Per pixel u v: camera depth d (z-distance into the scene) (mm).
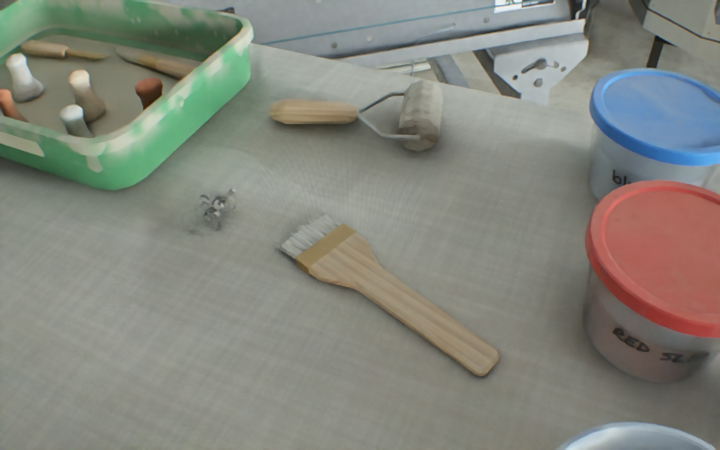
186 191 505
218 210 473
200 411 360
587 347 391
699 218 362
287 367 381
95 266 444
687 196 376
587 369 379
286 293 425
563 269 439
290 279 434
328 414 358
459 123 574
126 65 651
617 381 372
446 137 558
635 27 2584
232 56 569
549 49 1182
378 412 359
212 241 462
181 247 458
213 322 407
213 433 349
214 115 586
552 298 420
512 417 356
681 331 311
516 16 1199
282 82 629
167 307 416
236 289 428
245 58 605
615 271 329
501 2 1168
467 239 462
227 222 477
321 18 1114
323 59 664
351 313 412
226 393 368
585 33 2398
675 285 324
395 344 393
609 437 271
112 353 389
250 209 488
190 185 510
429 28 1177
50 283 432
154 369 381
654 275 329
